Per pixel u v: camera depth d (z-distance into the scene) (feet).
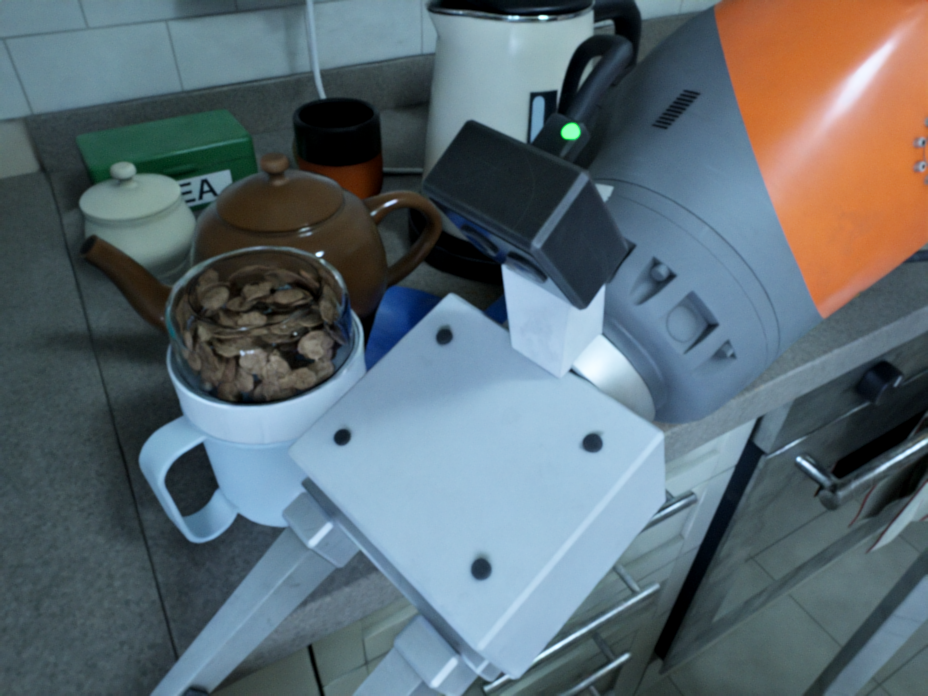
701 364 0.753
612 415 0.703
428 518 0.692
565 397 0.728
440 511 0.693
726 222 0.729
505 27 1.608
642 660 3.147
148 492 1.384
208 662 0.740
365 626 1.676
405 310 1.648
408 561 0.673
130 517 1.338
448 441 0.735
